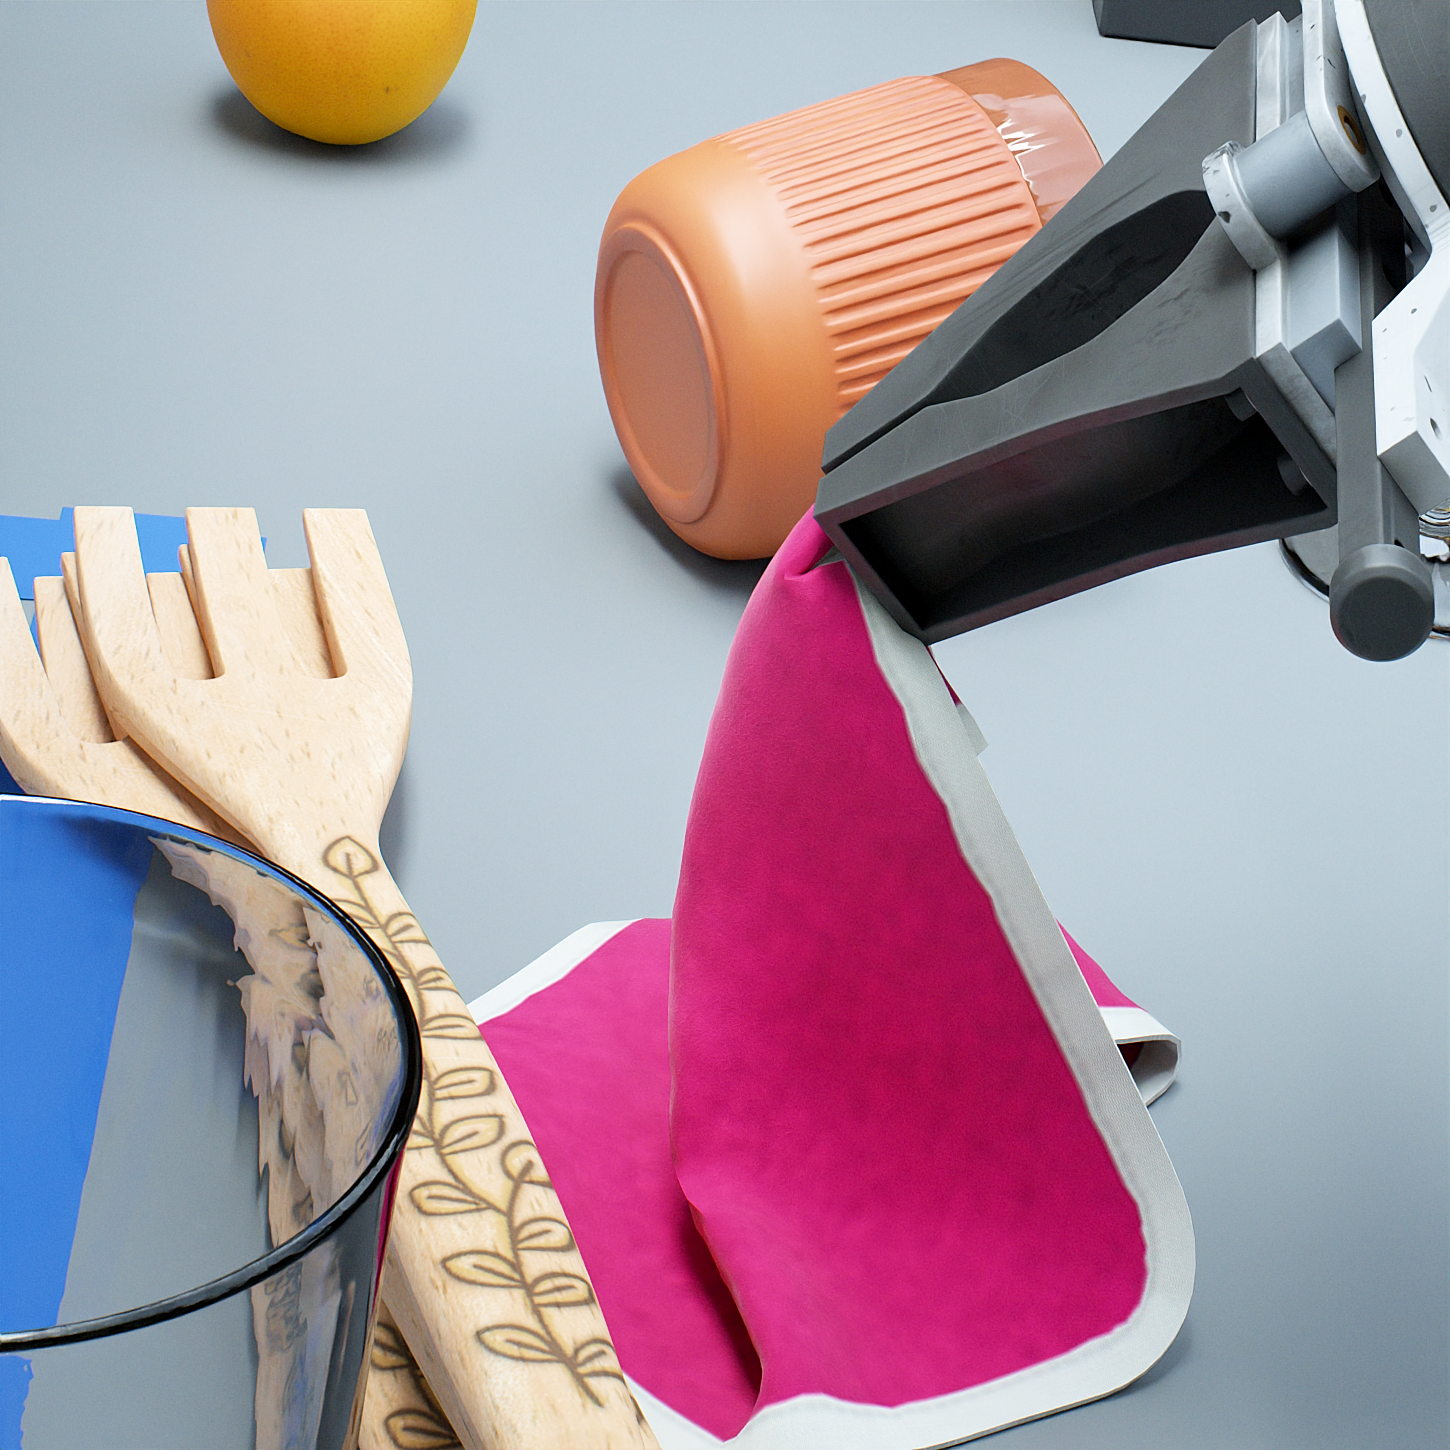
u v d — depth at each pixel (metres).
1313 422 0.550
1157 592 0.840
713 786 0.618
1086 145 0.823
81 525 0.741
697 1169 0.614
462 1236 0.539
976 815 0.603
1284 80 0.603
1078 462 0.588
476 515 0.824
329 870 0.639
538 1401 0.508
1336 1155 0.672
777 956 0.615
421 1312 0.535
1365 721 0.804
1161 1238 0.617
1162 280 0.604
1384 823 0.770
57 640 0.733
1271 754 0.787
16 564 0.777
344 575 0.746
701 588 0.811
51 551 0.783
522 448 0.853
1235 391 0.551
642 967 0.676
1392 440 0.523
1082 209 0.611
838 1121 0.619
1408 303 0.545
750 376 0.782
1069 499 0.593
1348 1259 0.647
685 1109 0.616
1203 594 0.842
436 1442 0.553
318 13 0.943
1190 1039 0.695
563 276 0.933
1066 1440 0.597
